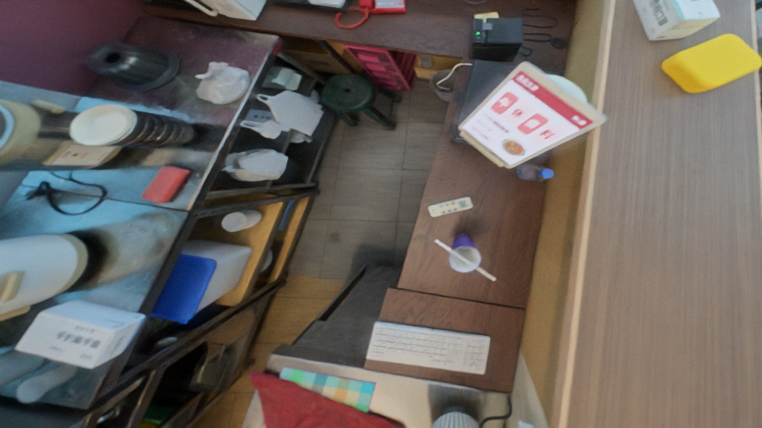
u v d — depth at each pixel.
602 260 0.472
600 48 0.614
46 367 0.670
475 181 0.816
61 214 0.762
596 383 0.423
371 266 1.459
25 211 0.768
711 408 0.417
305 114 1.157
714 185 0.512
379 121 1.485
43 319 0.644
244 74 0.864
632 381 0.424
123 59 0.800
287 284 1.427
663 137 0.536
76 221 0.763
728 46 0.543
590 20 0.818
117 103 0.862
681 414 0.414
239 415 1.273
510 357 0.695
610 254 0.475
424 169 1.608
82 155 0.713
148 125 0.685
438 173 0.821
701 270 0.471
